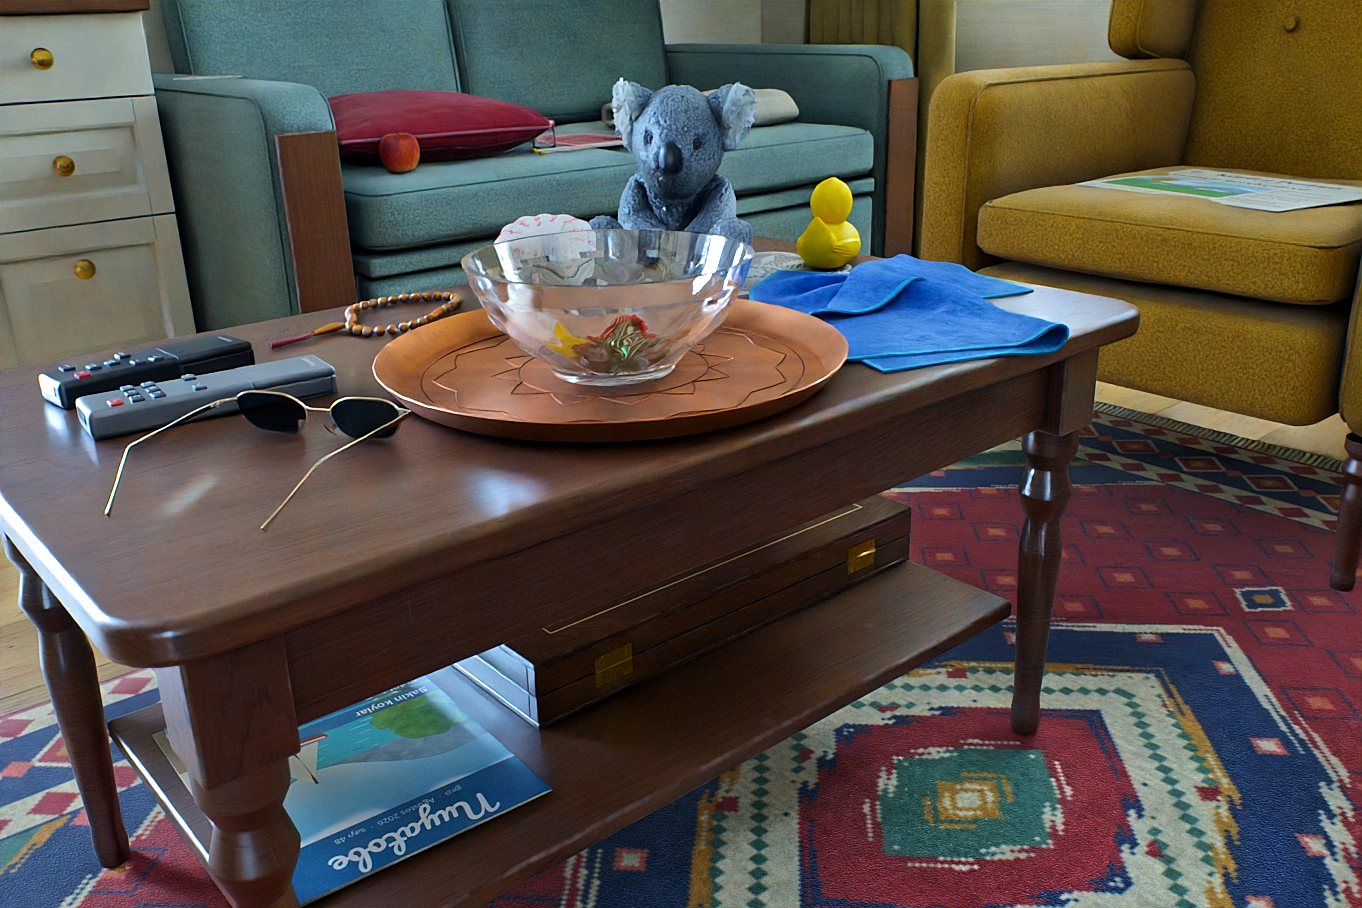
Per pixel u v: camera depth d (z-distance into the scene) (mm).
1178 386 1555
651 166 1163
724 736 985
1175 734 1225
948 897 1012
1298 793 1130
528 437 768
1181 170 1887
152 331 2148
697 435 780
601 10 3014
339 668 677
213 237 2089
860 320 1032
